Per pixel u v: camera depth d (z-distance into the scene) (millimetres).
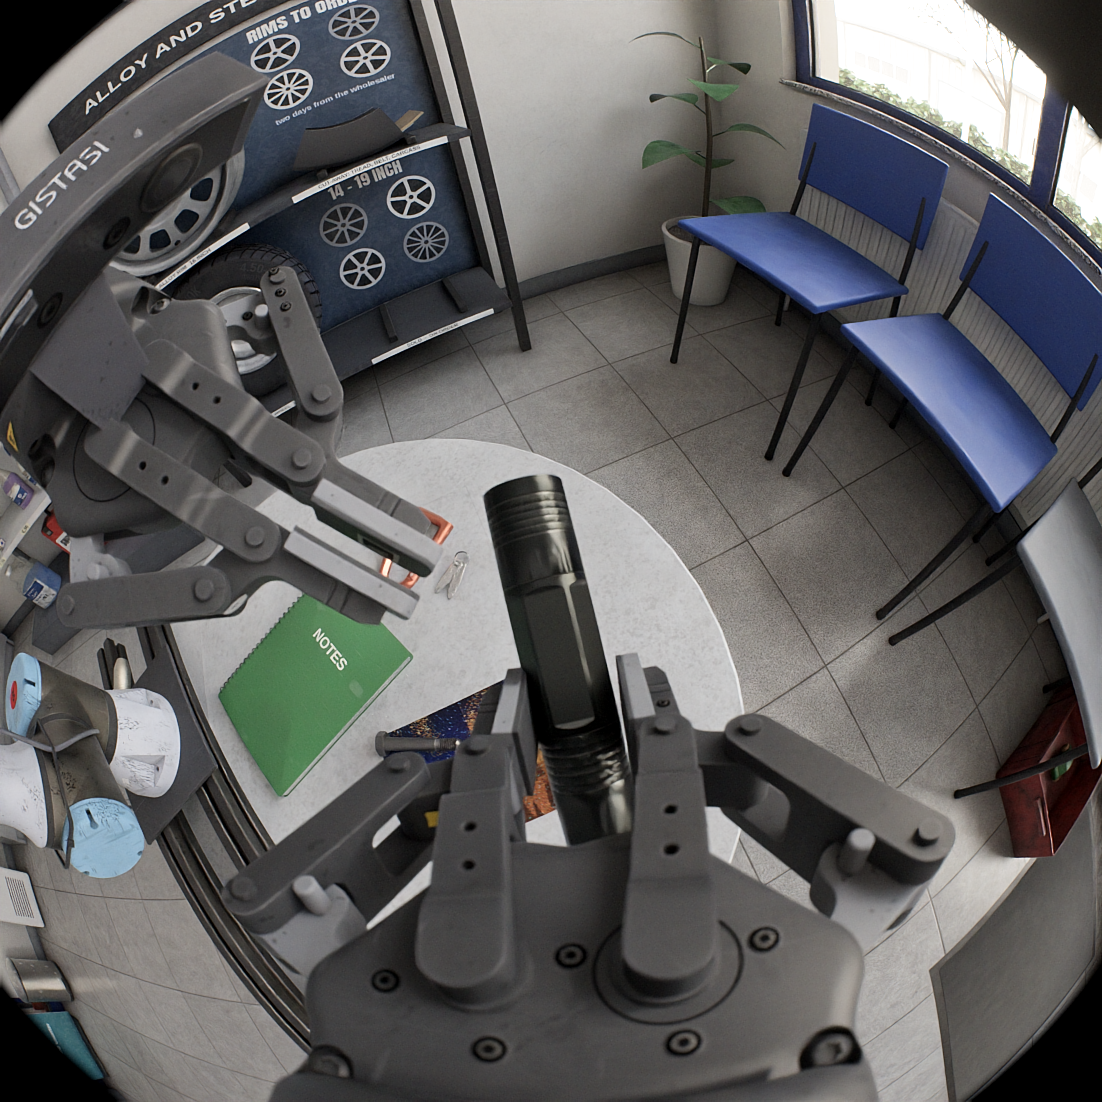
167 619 93
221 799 347
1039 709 643
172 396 92
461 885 58
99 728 276
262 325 113
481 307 1217
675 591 431
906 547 925
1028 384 571
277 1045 510
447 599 460
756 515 1026
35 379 59
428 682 423
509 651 427
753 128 846
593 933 52
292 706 415
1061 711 531
